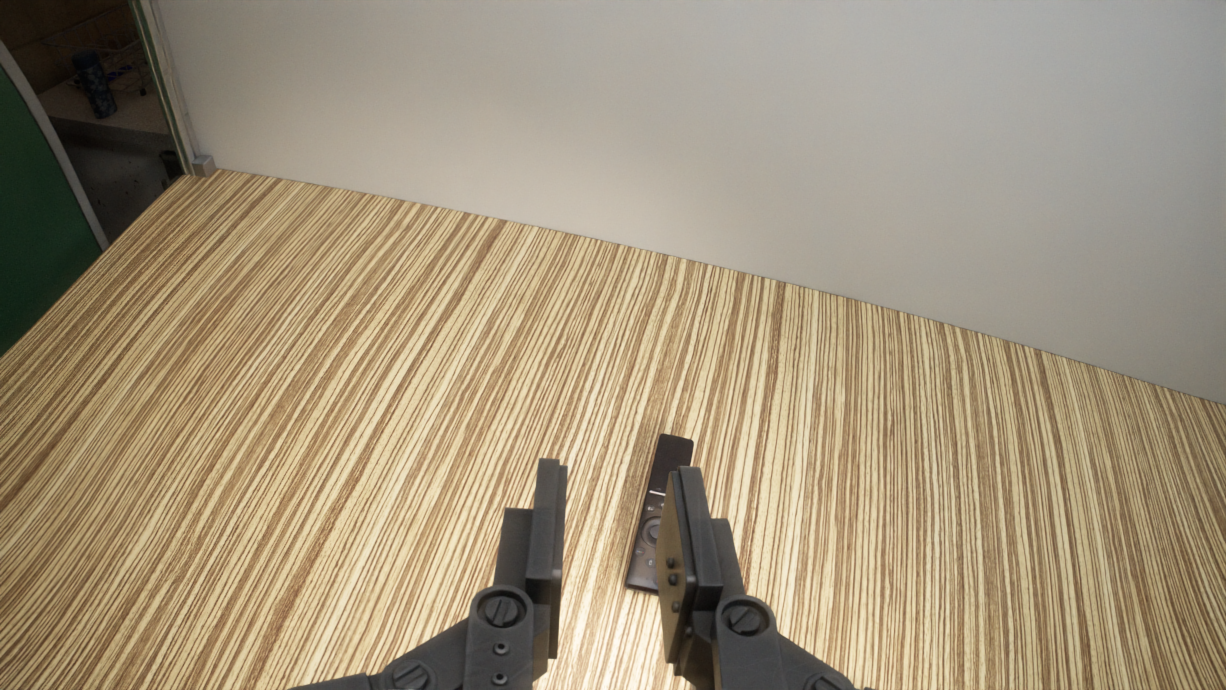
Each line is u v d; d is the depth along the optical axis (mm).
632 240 867
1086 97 558
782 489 644
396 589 545
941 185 690
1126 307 715
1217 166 553
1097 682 502
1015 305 772
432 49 728
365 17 712
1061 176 631
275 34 751
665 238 851
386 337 739
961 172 671
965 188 683
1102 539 612
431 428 662
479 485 624
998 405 736
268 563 545
